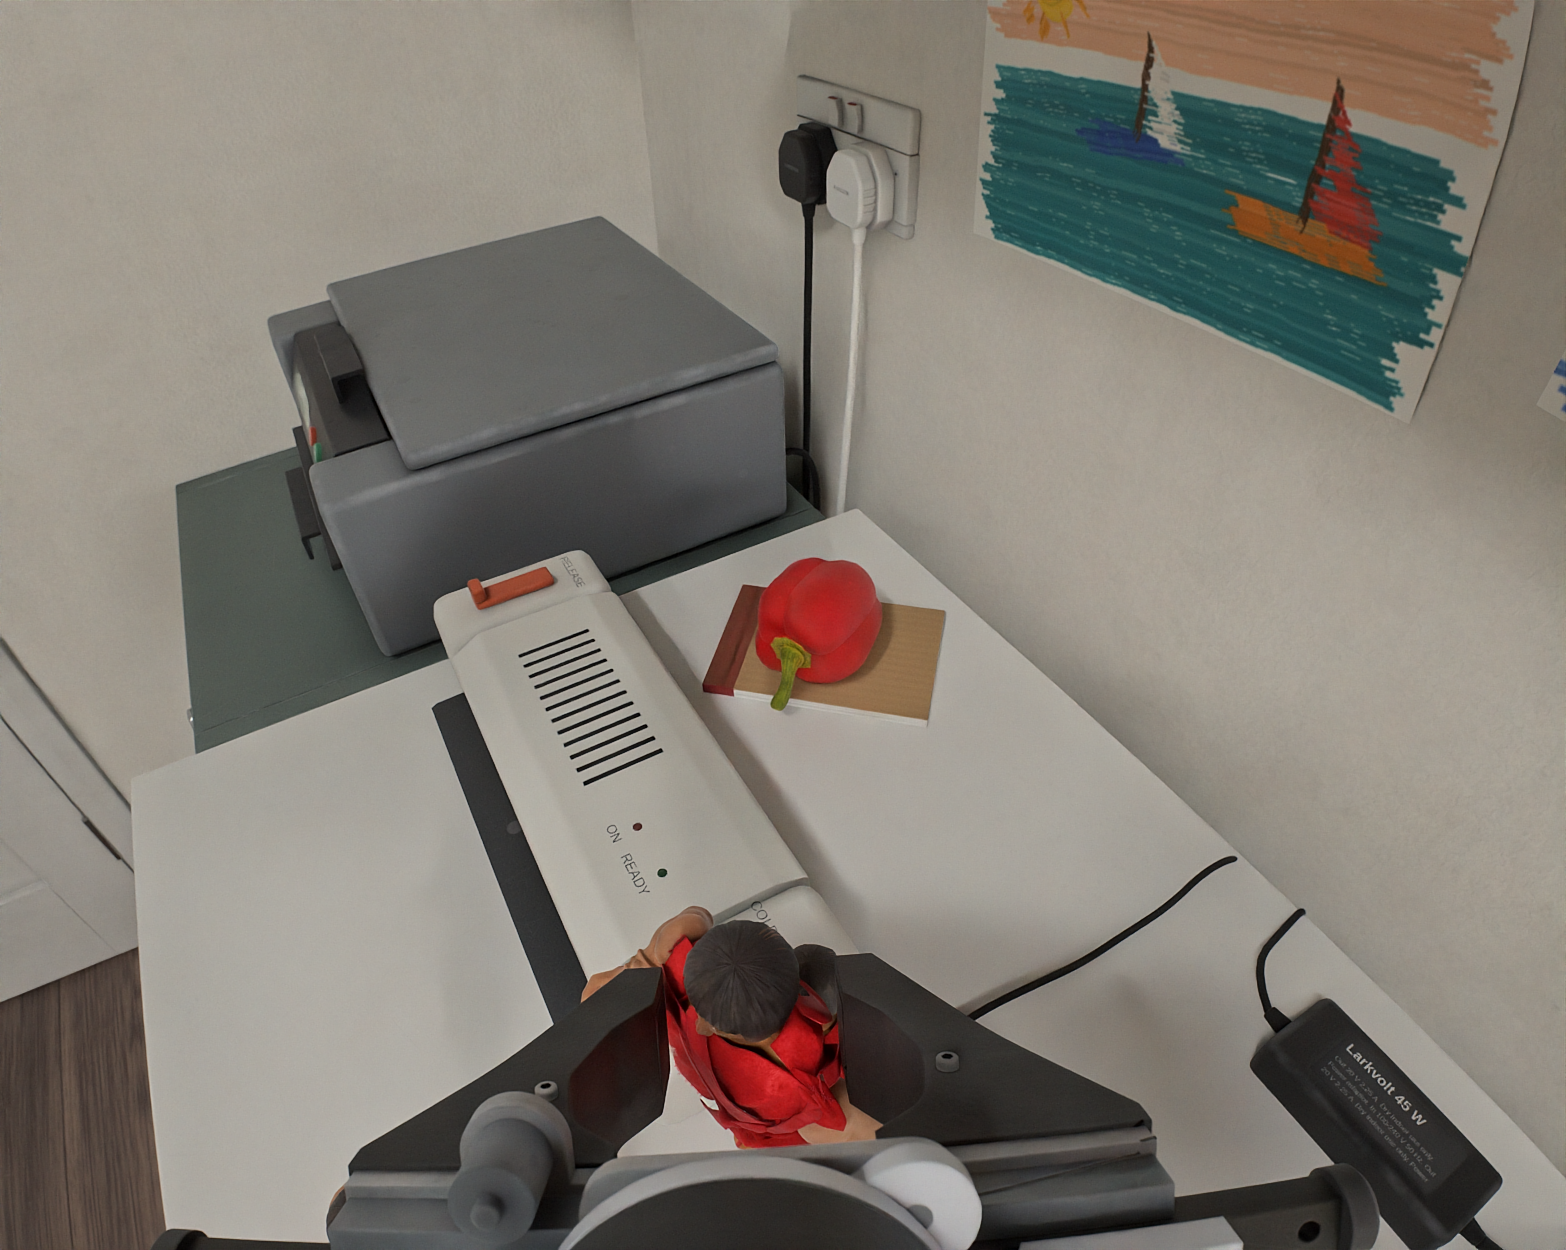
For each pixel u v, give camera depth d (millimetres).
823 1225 96
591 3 856
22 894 1151
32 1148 1083
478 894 502
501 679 529
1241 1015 425
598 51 888
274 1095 422
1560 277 290
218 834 540
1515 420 325
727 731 579
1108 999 437
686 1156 115
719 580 690
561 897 432
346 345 730
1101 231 478
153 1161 1077
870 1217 101
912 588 670
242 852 530
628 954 399
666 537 752
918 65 555
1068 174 483
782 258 802
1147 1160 125
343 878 514
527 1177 118
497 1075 162
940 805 528
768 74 709
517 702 514
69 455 873
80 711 1041
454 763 536
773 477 768
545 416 641
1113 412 523
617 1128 178
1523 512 334
